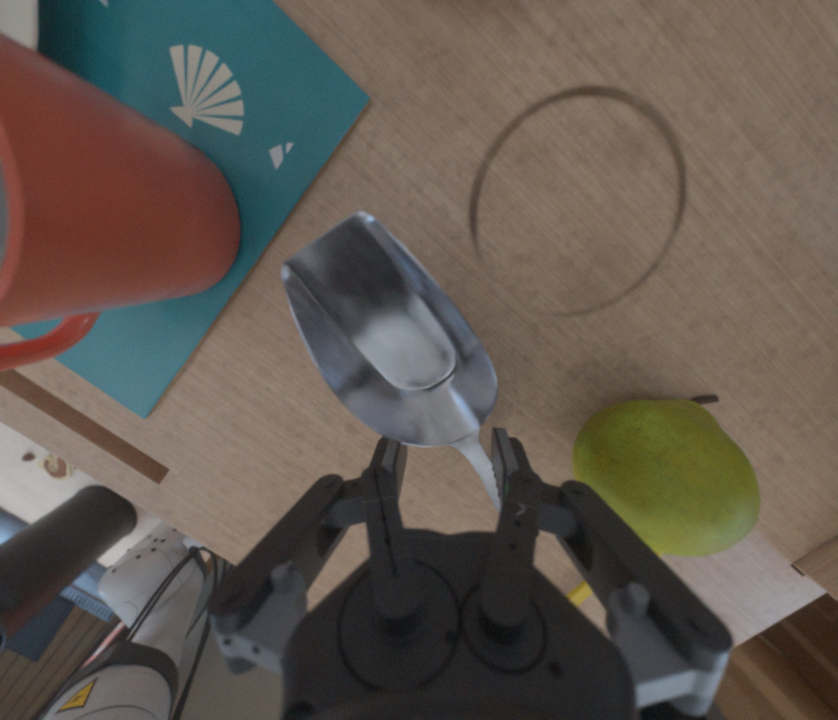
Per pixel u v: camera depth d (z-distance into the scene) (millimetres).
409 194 154
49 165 72
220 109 142
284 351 177
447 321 141
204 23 133
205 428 192
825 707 1072
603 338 171
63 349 138
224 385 184
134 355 175
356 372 148
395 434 160
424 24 136
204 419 190
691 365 174
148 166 100
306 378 181
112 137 90
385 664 74
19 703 1469
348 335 146
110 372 178
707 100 141
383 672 73
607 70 139
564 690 69
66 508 1024
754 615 222
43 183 72
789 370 173
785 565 209
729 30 134
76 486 1127
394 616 76
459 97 143
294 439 192
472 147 148
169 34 135
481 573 94
